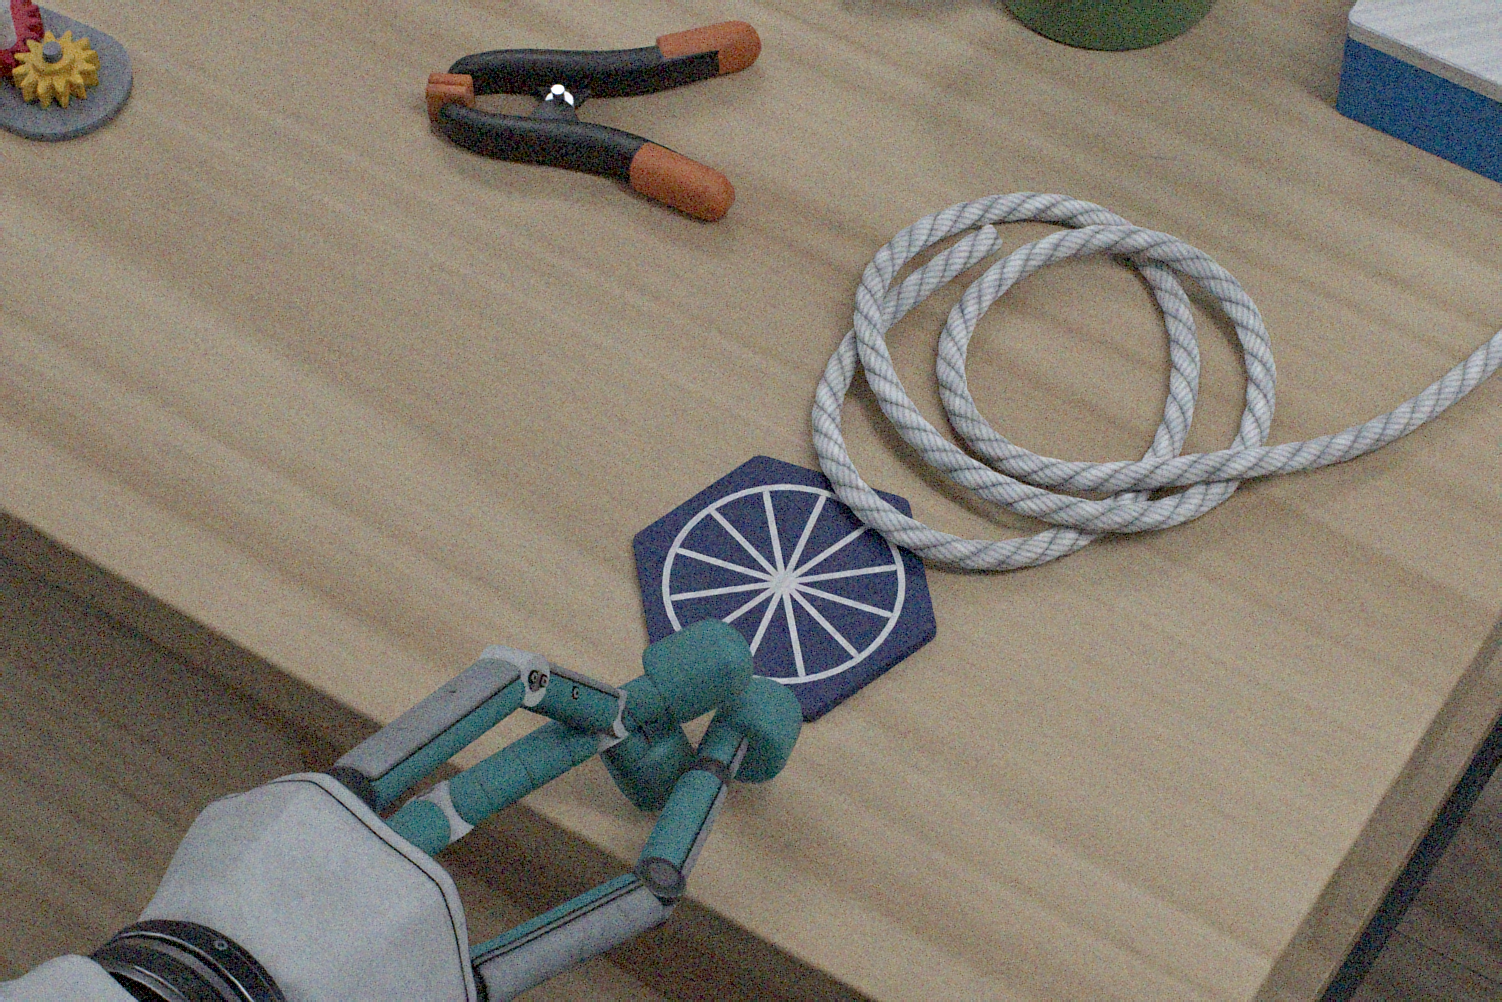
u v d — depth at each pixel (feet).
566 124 4.002
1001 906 3.523
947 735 3.629
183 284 3.956
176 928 2.965
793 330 3.905
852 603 3.699
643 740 3.497
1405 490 3.778
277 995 2.967
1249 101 4.068
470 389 3.871
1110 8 4.049
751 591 3.709
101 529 3.783
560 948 3.212
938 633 3.694
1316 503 3.771
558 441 3.832
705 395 3.861
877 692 3.657
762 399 3.856
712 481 3.801
